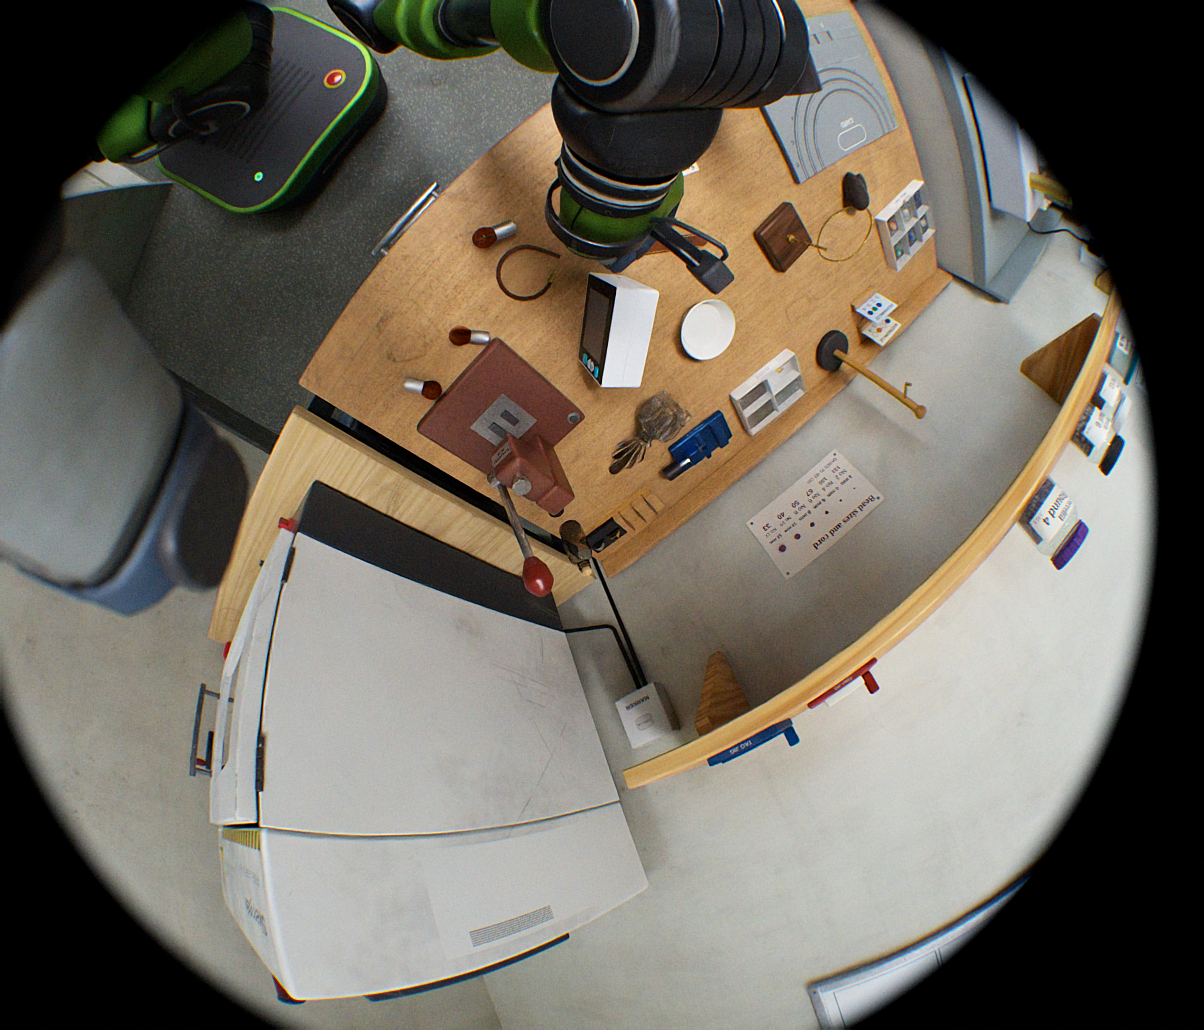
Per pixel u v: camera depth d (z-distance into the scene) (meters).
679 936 0.325
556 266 0.371
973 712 0.250
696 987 0.243
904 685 0.341
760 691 0.481
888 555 0.429
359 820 0.213
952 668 0.300
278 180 0.474
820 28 0.137
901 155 0.278
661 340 0.465
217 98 0.077
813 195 0.342
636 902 0.401
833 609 0.460
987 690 0.247
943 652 0.318
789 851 0.325
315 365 0.364
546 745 0.434
